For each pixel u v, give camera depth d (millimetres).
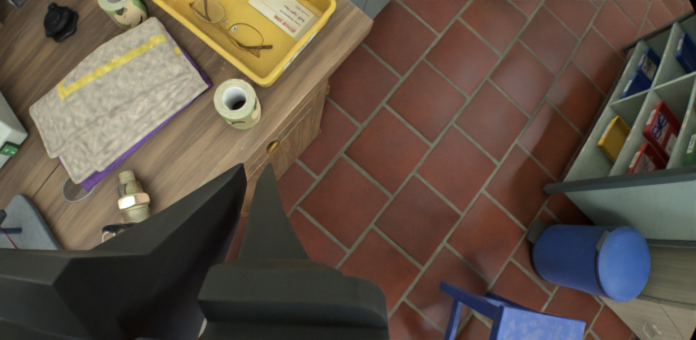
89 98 391
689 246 911
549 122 1398
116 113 394
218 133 437
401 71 1338
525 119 1384
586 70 1459
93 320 57
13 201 376
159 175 421
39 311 53
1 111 364
